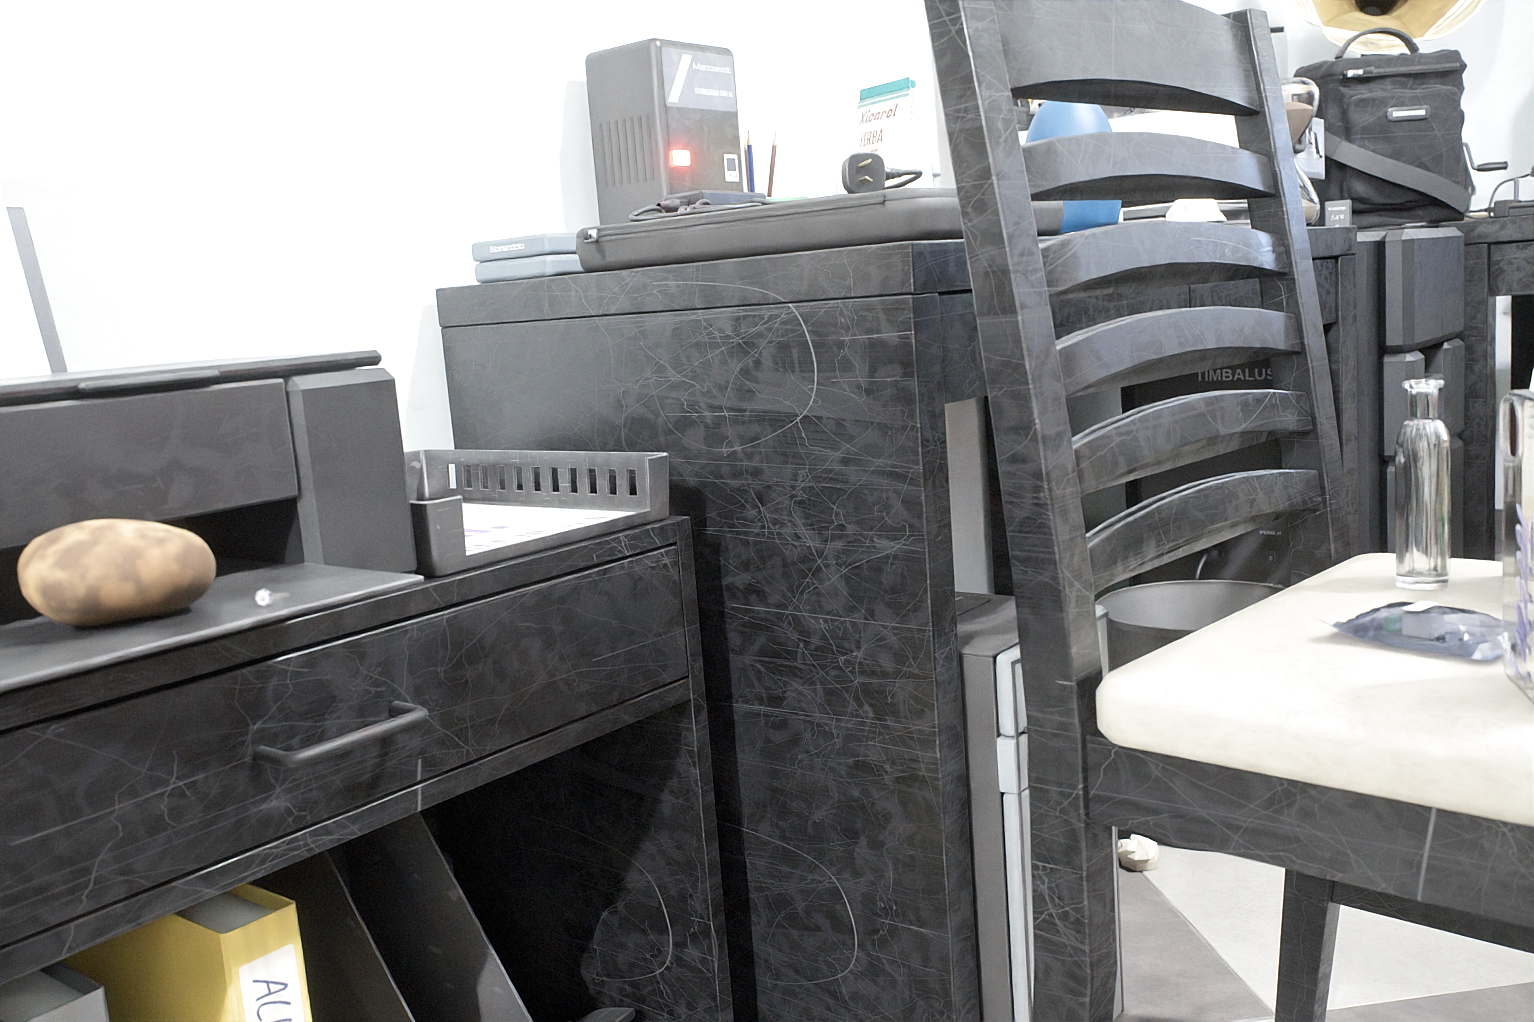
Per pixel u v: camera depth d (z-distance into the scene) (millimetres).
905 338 1057
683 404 1212
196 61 1207
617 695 1086
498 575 987
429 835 1173
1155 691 830
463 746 967
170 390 796
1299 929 1228
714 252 1183
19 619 773
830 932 1209
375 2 1348
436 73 1408
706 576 1230
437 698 947
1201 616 1867
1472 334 2338
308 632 868
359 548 895
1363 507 2033
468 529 1128
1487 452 2361
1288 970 1242
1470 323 2337
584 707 1058
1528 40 3100
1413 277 1999
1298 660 851
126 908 782
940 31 858
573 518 1143
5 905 730
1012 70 886
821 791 1188
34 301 1009
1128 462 942
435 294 1417
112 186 1153
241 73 1240
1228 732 794
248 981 899
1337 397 1922
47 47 1108
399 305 1383
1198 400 1021
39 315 1010
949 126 865
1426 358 2207
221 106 1226
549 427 1325
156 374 796
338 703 886
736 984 1294
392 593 919
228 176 1234
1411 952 1412
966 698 1142
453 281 1434
